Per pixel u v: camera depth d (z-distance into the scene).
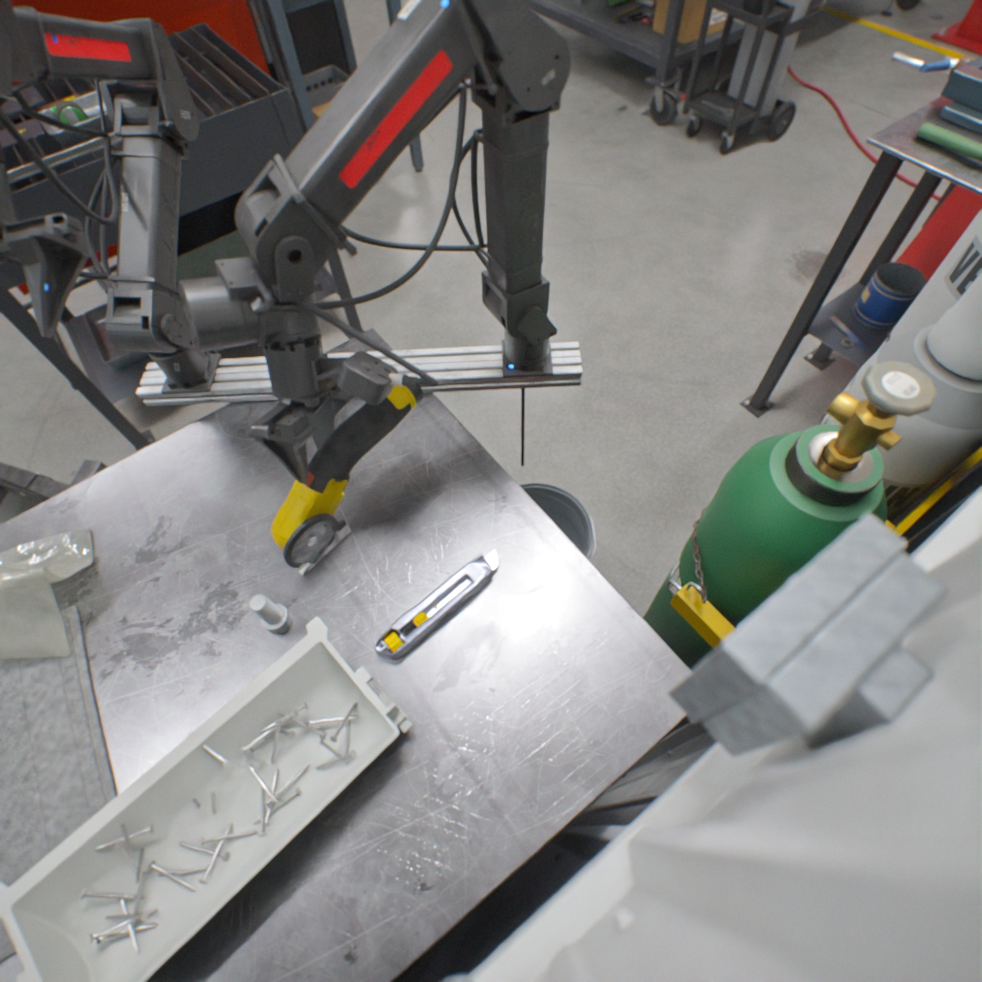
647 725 0.570
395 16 2.185
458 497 0.720
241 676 0.614
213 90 1.470
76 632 0.644
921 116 1.202
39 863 0.475
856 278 2.207
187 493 0.741
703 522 0.757
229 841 0.529
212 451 0.776
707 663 0.265
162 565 0.688
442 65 0.427
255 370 0.810
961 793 0.146
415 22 0.414
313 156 0.443
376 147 0.447
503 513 0.705
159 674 0.619
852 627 0.245
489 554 0.665
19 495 1.846
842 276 2.216
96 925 0.496
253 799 0.547
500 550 0.679
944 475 0.774
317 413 0.637
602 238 2.402
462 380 0.789
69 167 1.660
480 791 0.546
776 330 2.079
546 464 1.816
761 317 2.117
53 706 0.601
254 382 0.797
